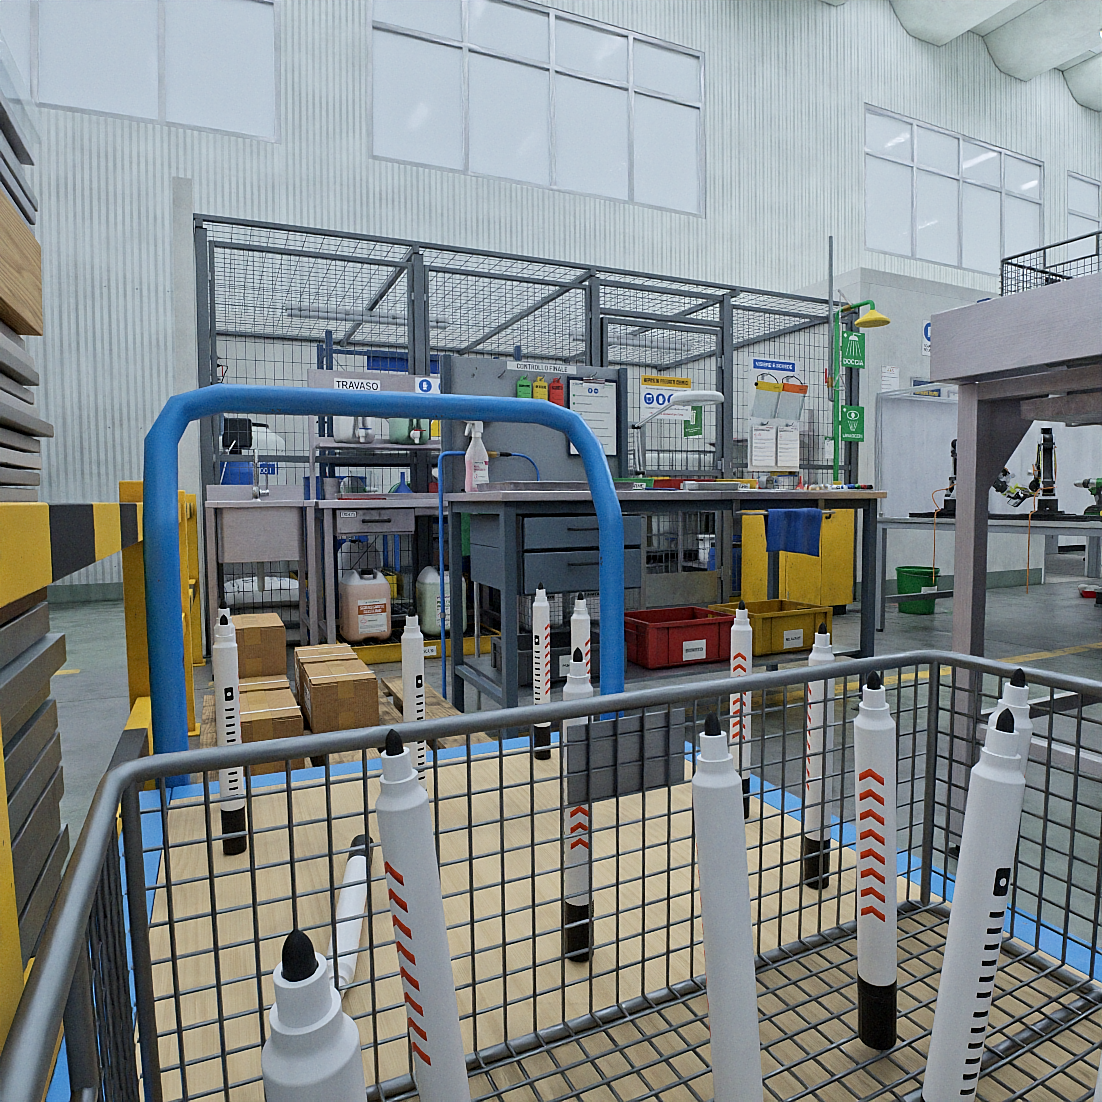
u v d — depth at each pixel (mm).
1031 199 11370
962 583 1685
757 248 9151
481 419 780
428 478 4566
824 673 367
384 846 207
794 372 5644
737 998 217
